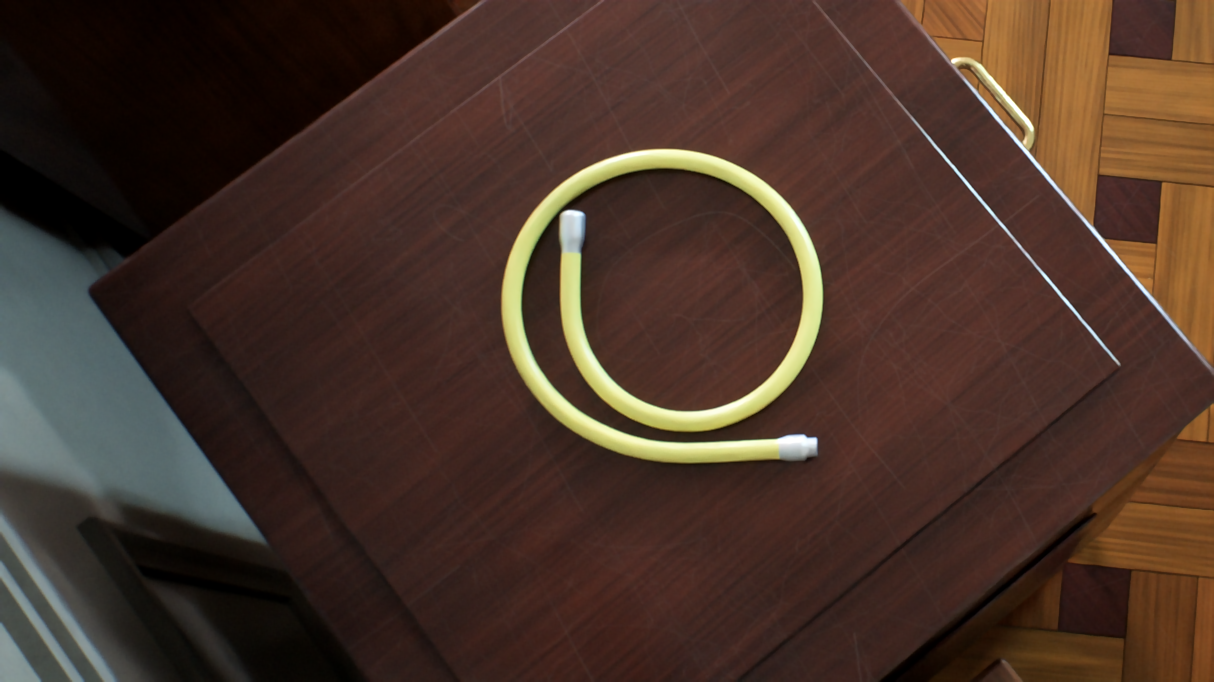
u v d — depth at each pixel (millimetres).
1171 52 2469
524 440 1318
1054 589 2305
